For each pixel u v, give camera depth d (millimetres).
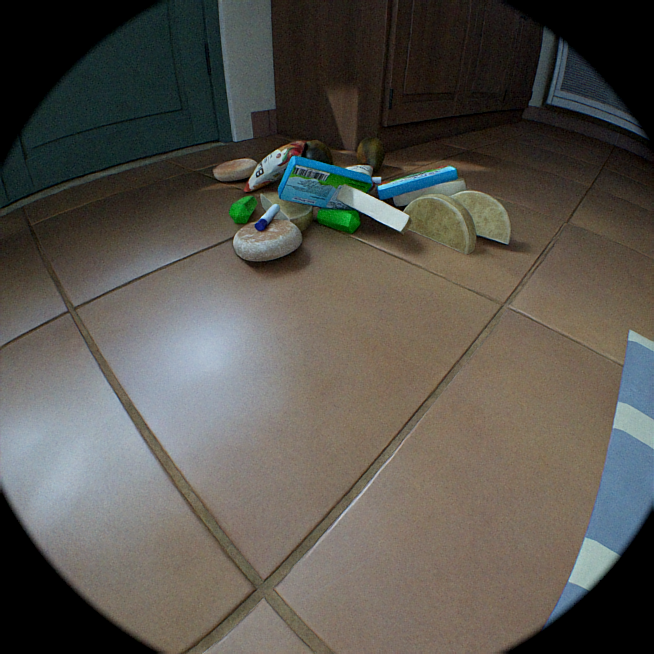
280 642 164
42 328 355
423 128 1023
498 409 290
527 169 910
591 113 1470
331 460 253
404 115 878
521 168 912
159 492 228
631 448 250
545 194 746
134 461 245
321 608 179
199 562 195
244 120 1013
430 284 437
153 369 316
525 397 300
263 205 604
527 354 343
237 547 205
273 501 228
